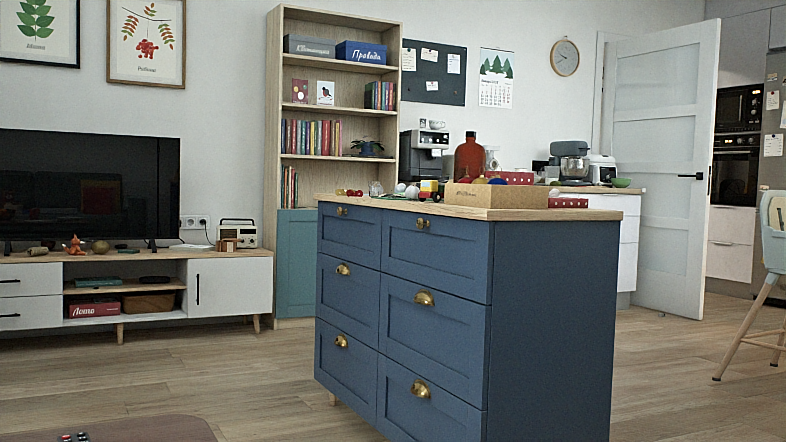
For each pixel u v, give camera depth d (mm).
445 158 4422
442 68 4610
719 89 5669
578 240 1705
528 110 4995
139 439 1148
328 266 2506
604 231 1745
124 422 1223
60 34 3517
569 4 5104
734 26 5545
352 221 2321
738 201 5510
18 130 3273
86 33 3583
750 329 4327
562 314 1698
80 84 3587
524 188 1663
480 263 1605
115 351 3324
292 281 3898
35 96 3494
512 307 1621
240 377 2963
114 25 3634
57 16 3504
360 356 2242
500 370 1618
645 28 5493
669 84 4760
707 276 5797
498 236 1587
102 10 3611
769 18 5273
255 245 3835
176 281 3670
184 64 3807
